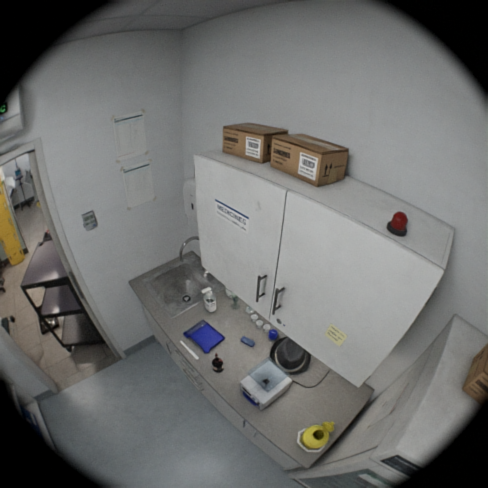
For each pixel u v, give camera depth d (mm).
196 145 1563
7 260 3073
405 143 681
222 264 1221
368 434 693
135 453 1412
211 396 1638
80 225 1407
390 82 609
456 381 486
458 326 658
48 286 1643
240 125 1002
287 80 899
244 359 1405
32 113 834
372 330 697
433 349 730
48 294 1922
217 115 1302
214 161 959
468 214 590
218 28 982
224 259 1188
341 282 729
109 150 1330
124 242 1720
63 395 1683
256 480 1331
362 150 818
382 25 493
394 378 1063
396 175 758
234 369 1347
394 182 775
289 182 804
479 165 497
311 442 860
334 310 793
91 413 1626
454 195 612
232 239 1072
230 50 1014
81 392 1778
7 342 1163
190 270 2094
